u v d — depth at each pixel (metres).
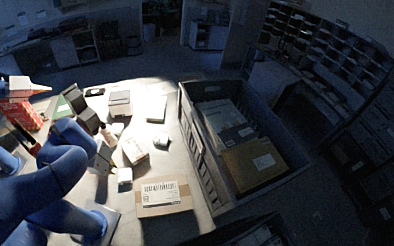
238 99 0.903
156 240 0.480
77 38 2.518
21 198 0.139
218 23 3.360
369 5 0.852
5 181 0.130
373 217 0.937
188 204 0.519
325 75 1.773
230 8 3.418
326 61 1.587
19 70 2.002
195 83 0.748
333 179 1.548
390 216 0.730
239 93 0.881
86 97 0.979
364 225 1.032
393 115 0.799
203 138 0.514
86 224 0.356
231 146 0.627
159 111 0.921
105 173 0.440
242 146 0.587
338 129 1.683
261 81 1.588
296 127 2.186
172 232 0.510
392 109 0.803
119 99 0.837
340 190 1.429
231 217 0.572
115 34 2.717
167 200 0.519
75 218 0.304
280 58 2.154
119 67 2.812
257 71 1.585
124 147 0.689
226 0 3.300
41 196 0.167
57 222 0.237
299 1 1.562
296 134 2.072
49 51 2.502
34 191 0.159
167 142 0.790
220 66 3.112
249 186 0.473
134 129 0.838
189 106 0.615
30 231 0.172
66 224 0.260
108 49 3.053
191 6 3.188
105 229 0.457
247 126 0.720
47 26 2.142
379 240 0.771
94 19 2.504
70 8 2.155
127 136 0.799
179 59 3.286
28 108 0.611
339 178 1.560
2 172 0.445
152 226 0.515
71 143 0.303
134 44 3.087
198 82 0.749
